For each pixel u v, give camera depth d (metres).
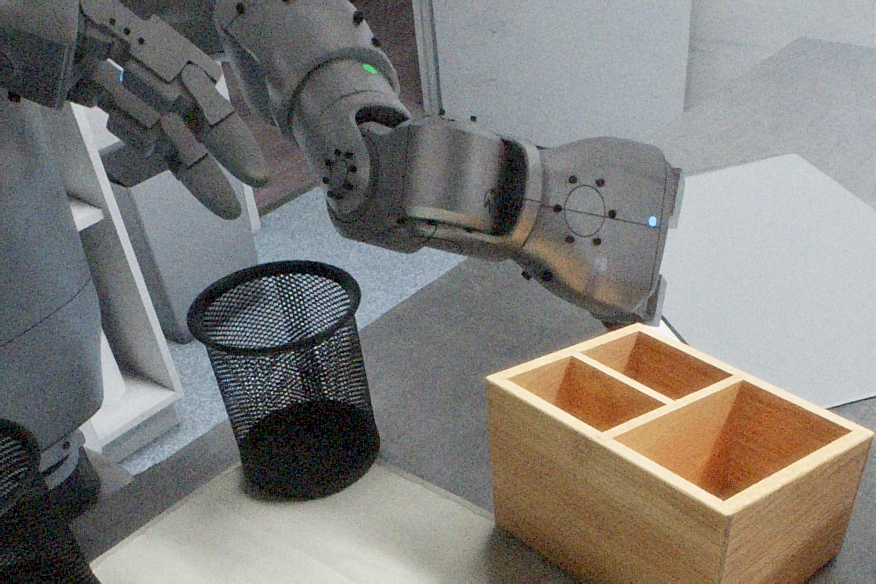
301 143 0.512
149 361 2.022
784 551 0.431
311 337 0.469
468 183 0.444
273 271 0.525
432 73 3.087
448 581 0.491
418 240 0.468
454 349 0.637
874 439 0.541
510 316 0.659
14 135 0.582
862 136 0.805
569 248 0.484
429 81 3.114
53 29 0.410
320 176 0.496
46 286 0.639
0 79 0.456
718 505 0.377
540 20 2.697
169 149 0.497
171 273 2.233
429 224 0.453
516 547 0.504
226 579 0.505
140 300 1.880
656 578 0.428
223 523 0.536
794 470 0.400
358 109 0.486
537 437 0.441
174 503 0.552
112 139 2.313
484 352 0.632
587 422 0.490
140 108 0.480
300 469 0.558
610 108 2.729
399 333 0.656
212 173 0.498
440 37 2.942
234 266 2.364
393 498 0.539
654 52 2.547
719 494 0.508
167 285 2.239
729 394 0.461
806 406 0.445
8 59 0.432
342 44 0.501
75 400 0.700
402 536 0.517
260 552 0.517
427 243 0.467
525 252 0.484
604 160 0.482
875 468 0.524
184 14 0.560
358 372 0.514
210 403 2.180
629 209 0.494
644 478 0.398
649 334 0.496
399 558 0.505
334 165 0.482
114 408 2.009
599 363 0.467
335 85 0.494
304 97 0.502
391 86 0.528
